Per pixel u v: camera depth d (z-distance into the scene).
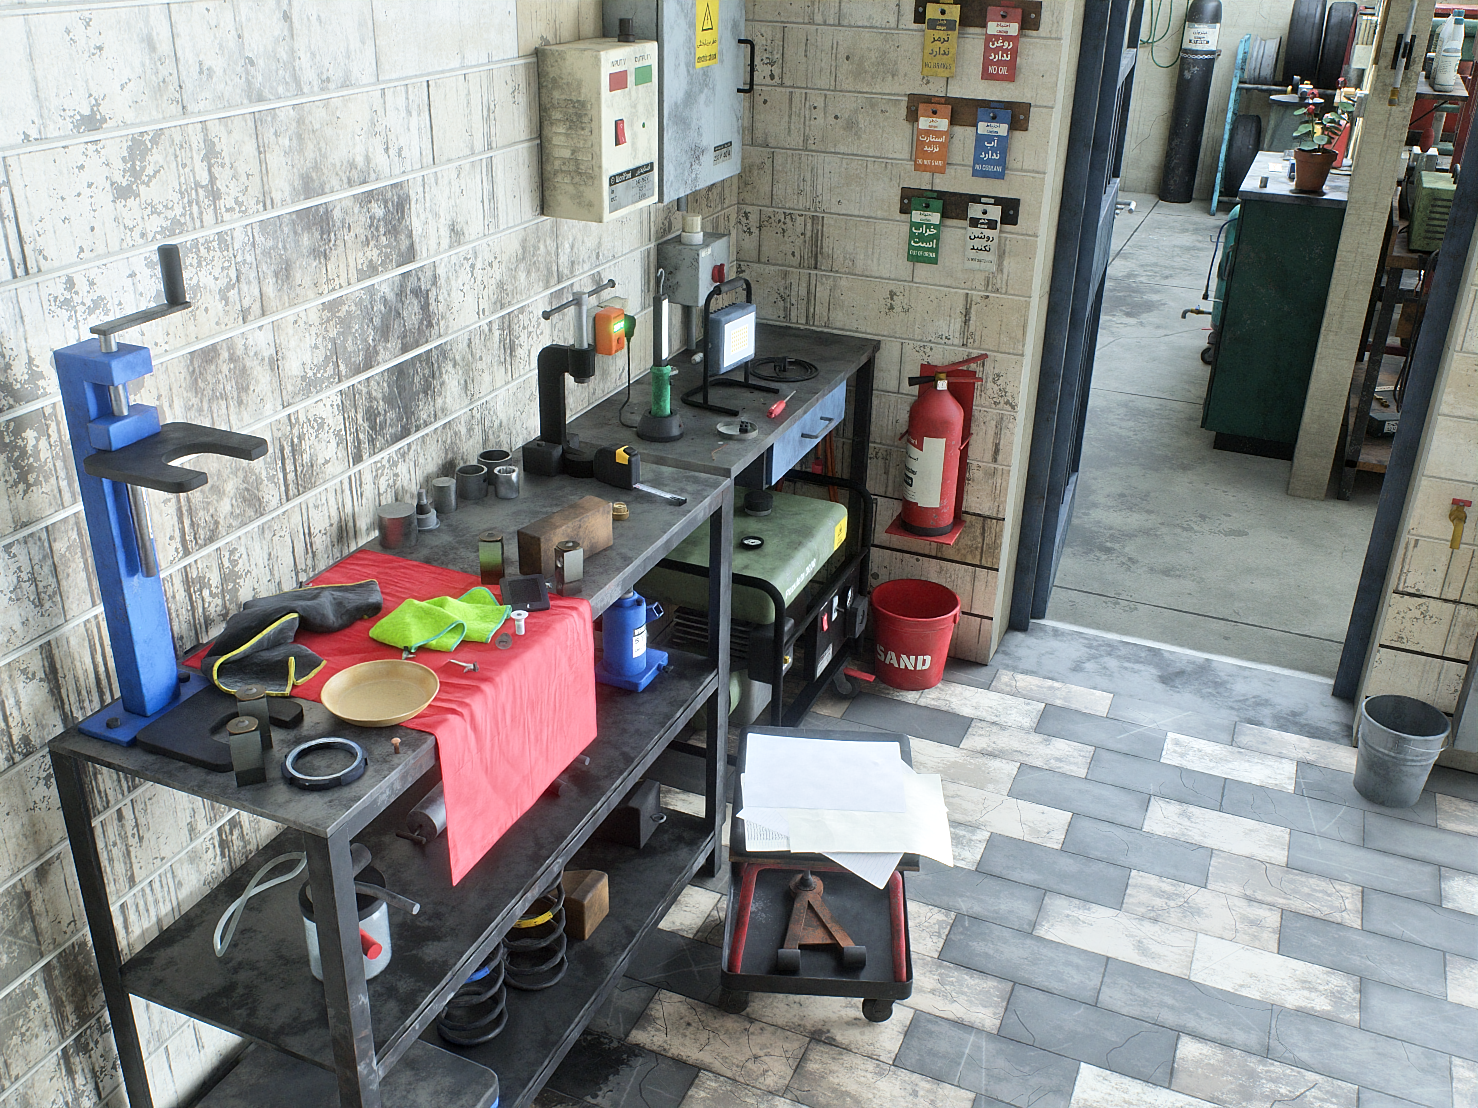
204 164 1.775
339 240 2.049
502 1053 2.242
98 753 1.662
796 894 2.641
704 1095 2.325
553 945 2.452
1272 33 8.902
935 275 3.285
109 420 1.545
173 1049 2.050
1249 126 8.741
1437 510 3.043
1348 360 4.502
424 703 1.768
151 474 1.487
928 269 3.286
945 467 3.334
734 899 2.649
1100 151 3.331
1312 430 4.633
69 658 1.724
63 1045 1.841
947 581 3.594
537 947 2.326
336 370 2.100
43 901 1.760
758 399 2.965
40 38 1.519
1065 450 3.661
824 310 3.433
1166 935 2.712
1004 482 3.422
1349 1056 2.438
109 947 1.807
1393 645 3.198
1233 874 2.887
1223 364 4.995
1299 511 4.624
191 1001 1.814
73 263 1.617
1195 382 5.841
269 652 1.856
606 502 2.188
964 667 3.637
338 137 2.004
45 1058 1.815
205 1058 2.123
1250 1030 2.489
